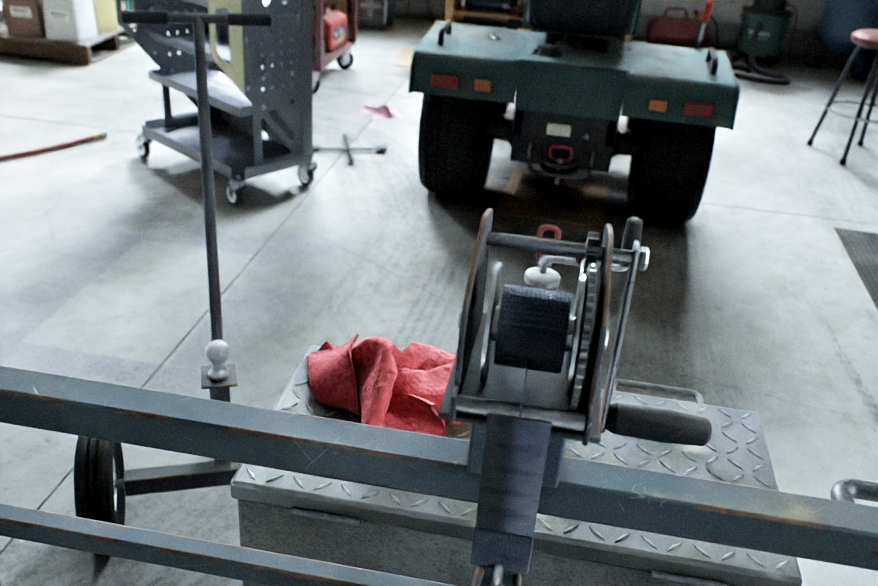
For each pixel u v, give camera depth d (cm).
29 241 297.3
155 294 270.8
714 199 379.6
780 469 214.9
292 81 332.8
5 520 91.0
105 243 299.9
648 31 642.9
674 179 319.5
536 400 67.3
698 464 105.1
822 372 257.1
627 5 310.8
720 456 106.8
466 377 69.5
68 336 246.0
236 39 307.2
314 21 499.6
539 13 318.5
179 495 191.9
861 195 397.5
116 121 417.2
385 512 94.8
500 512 69.6
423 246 315.8
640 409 76.8
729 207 372.3
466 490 77.0
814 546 73.4
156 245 301.3
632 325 274.4
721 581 91.2
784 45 666.9
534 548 93.5
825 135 480.8
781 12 612.3
